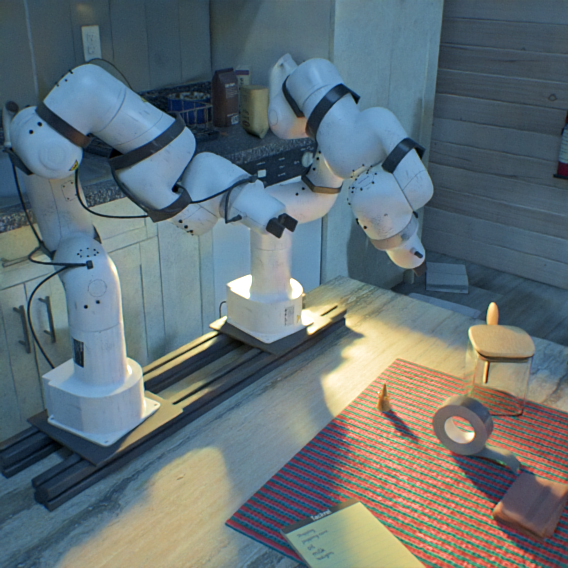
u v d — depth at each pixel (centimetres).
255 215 102.3
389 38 277.6
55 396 110.3
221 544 96.6
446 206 378.3
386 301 164.6
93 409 107.9
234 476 109.2
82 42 244.9
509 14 325.8
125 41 258.3
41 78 237.2
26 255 184.1
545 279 355.2
